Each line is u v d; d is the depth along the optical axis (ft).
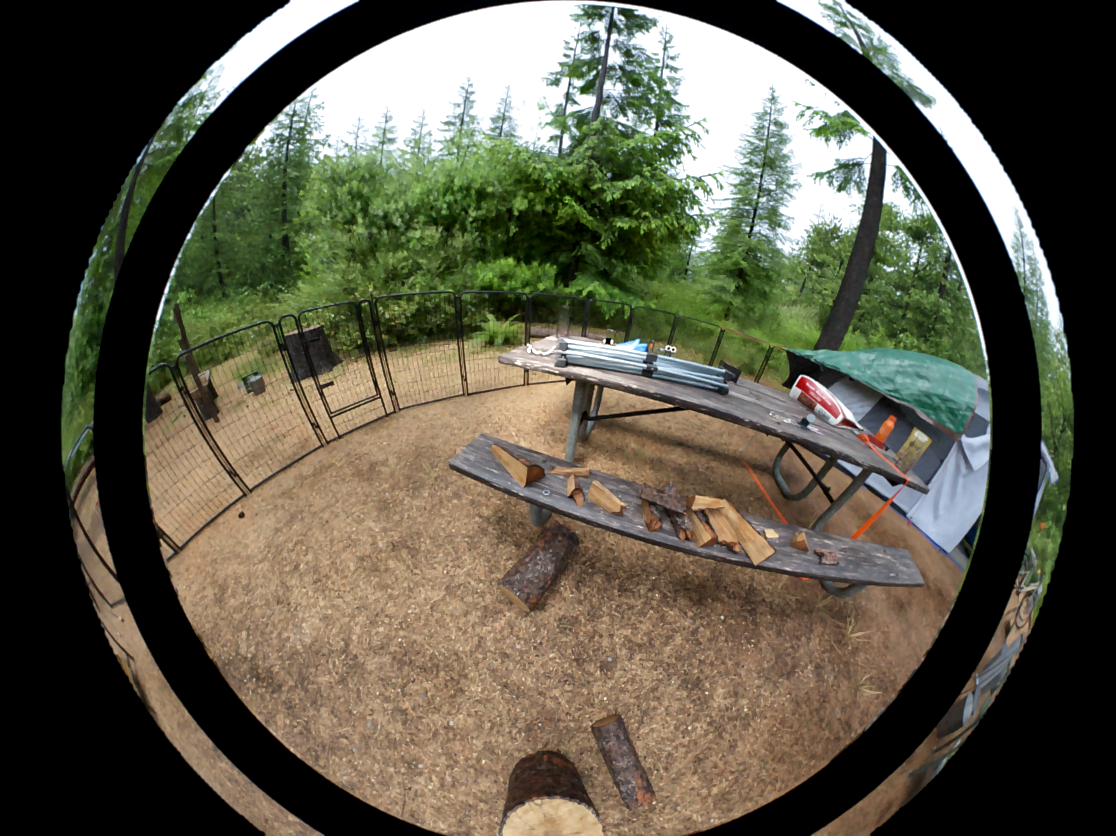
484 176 10.518
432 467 4.367
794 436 2.184
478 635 2.129
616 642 2.227
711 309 18.312
